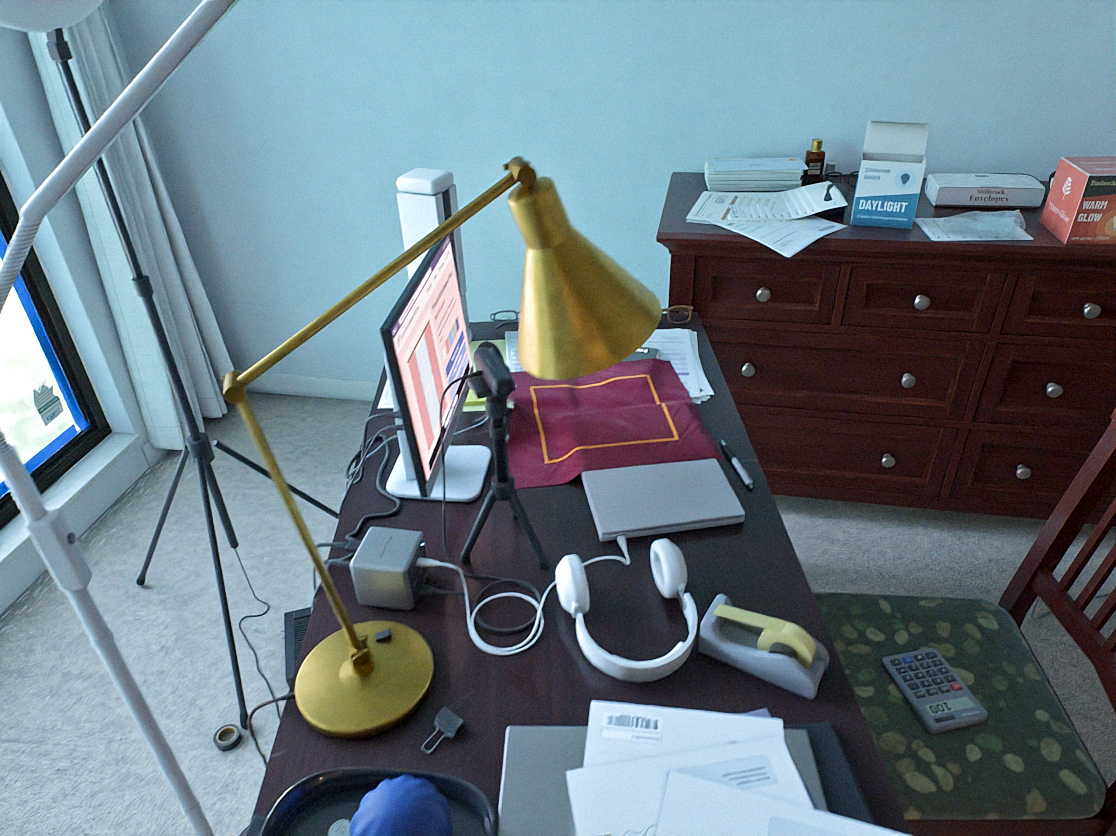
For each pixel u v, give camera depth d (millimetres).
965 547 2211
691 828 786
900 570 2146
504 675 991
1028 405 1988
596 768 846
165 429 2611
